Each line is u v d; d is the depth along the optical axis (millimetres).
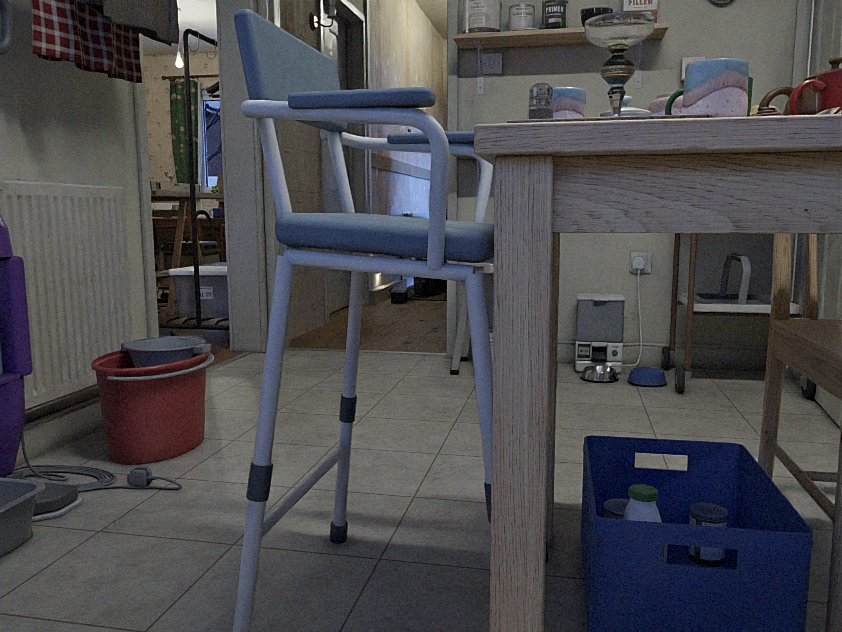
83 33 1845
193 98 8343
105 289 2116
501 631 800
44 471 1811
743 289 2547
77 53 1785
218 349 3459
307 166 3903
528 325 745
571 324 3124
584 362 2924
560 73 2987
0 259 1526
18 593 1237
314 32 3954
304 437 2096
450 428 2180
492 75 3043
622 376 2868
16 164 1857
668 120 672
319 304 4149
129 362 2070
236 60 3201
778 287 1365
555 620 1151
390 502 1623
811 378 1178
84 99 2109
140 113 2354
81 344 2027
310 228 943
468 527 1493
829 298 2356
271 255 3343
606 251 3051
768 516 1171
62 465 1847
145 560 1354
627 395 2570
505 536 783
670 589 1018
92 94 2144
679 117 681
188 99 3395
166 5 1970
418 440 2066
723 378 2830
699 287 2995
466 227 921
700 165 708
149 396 1844
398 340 3693
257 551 994
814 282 1359
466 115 3089
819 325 1293
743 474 1330
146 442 1863
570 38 2863
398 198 5983
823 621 1147
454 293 3192
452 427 2190
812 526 1494
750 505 1278
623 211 729
